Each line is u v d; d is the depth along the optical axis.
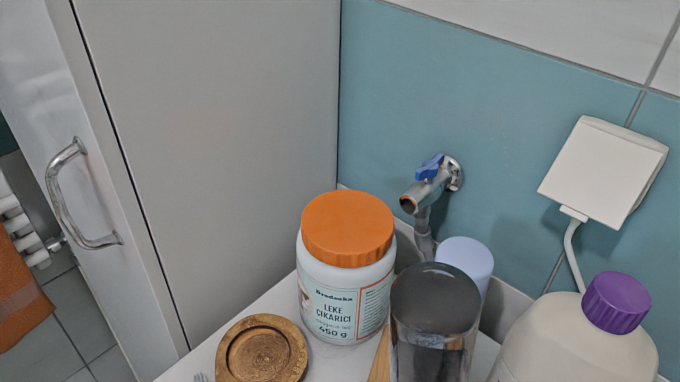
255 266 0.692
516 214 0.551
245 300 0.713
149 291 0.570
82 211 0.613
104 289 0.818
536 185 0.514
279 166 0.627
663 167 0.417
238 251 0.644
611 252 0.491
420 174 0.522
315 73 0.597
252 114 0.546
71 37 0.363
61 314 1.021
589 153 0.423
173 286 0.577
